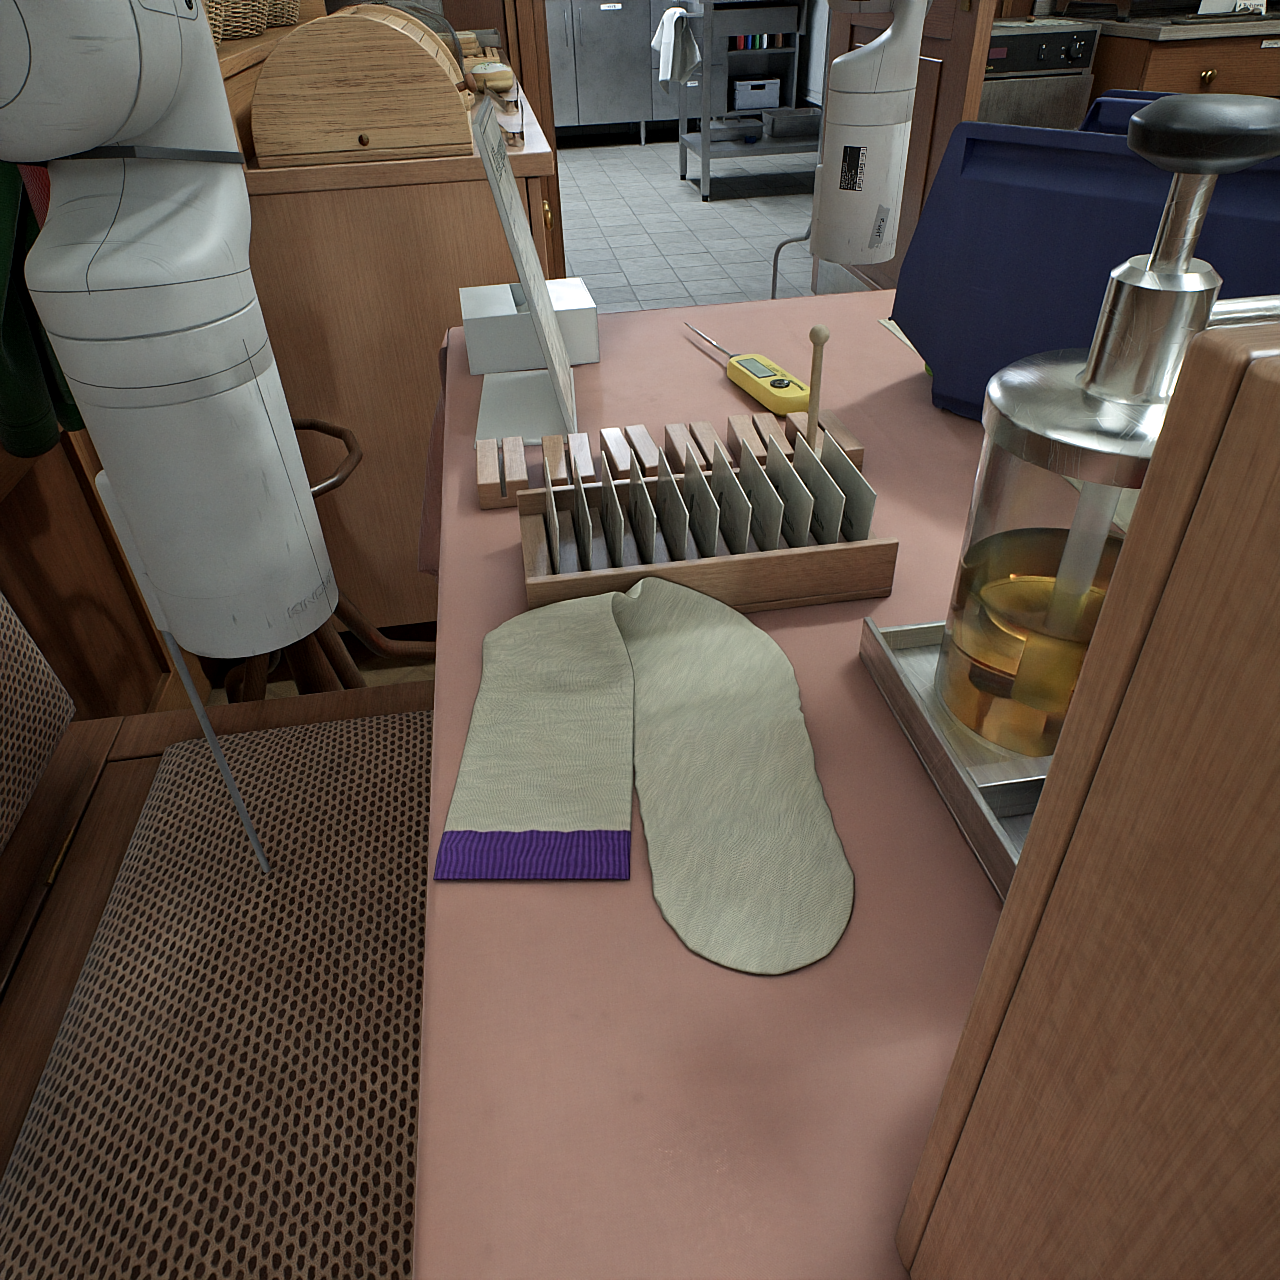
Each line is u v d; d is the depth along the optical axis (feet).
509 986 1.079
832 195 3.381
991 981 0.582
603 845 1.235
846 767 1.347
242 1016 2.074
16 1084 2.141
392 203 4.067
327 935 2.253
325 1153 1.843
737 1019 1.034
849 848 1.226
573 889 1.188
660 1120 0.948
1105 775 0.434
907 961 1.085
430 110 3.895
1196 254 1.770
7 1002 2.315
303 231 4.080
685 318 3.036
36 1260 1.717
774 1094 0.964
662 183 17.205
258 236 4.065
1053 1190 0.533
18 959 2.434
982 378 2.223
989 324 2.152
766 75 21.259
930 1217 0.745
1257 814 0.342
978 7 6.677
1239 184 1.701
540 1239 0.864
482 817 1.282
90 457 4.395
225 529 1.474
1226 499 0.339
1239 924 0.358
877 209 3.353
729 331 2.916
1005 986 0.564
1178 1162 0.414
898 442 2.219
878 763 1.351
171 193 1.314
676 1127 0.941
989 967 0.582
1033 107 8.577
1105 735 0.434
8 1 1.007
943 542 1.840
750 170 17.915
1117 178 1.843
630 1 18.982
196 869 2.448
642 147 20.551
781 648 1.582
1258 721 0.336
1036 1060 0.535
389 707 3.184
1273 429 0.314
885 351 2.722
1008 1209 0.597
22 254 3.076
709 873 1.183
